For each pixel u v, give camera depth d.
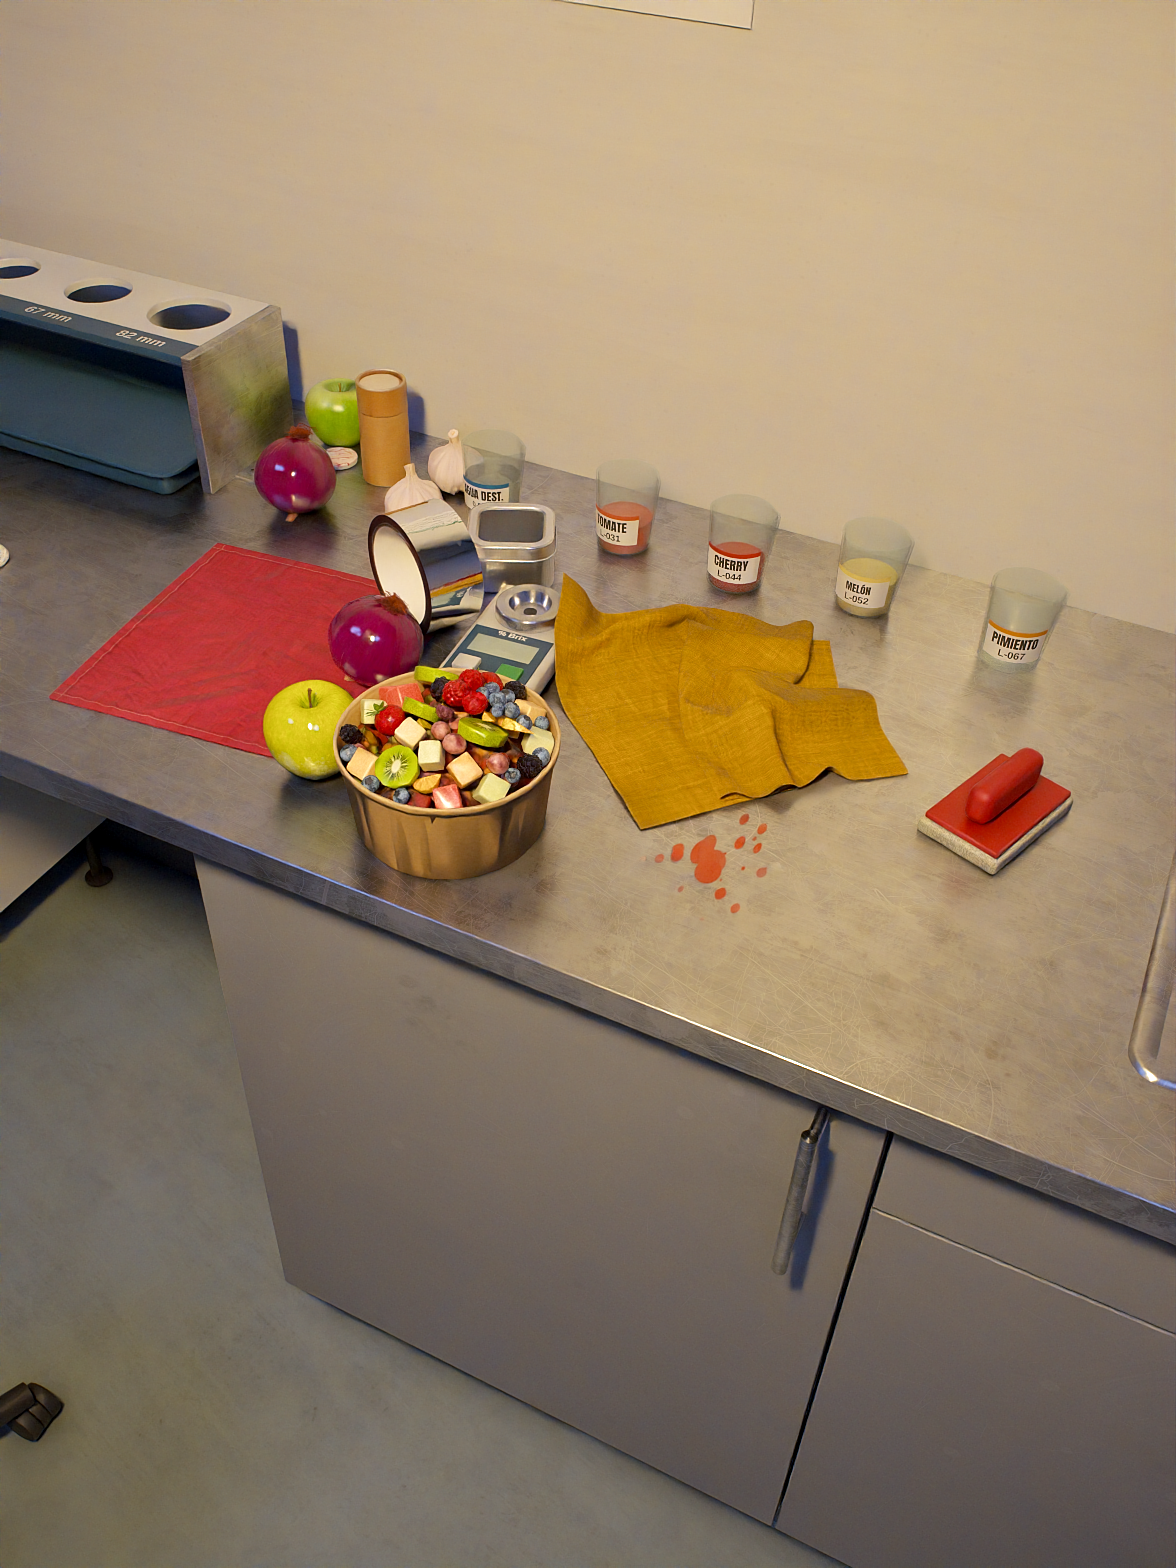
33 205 1.573
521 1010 1.057
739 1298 1.163
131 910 2.202
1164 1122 0.862
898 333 1.220
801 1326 1.145
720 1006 0.921
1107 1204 0.836
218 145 1.416
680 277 1.279
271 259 1.471
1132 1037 0.910
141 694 1.151
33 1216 1.792
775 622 1.262
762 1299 1.147
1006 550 1.295
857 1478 1.255
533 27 1.203
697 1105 1.029
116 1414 1.605
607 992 0.931
